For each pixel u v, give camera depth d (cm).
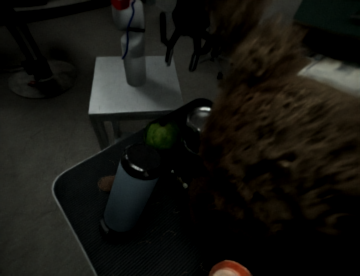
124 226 46.7
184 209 57.9
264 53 23.9
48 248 126.4
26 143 169.6
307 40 193.2
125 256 50.6
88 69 230.9
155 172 37.9
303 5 153.6
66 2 291.9
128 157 37.8
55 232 131.4
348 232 23.1
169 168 65.3
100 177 62.5
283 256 52.4
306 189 23.0
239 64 27.5
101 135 100.2
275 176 23.6
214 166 29.6
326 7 146.6
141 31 81.3
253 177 26.3
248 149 24.0
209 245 52.9
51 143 170.6
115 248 51.5
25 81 209.5
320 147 19.7
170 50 49.7
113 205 43.8
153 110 90.8
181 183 61.7
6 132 175.1
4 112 187.9
